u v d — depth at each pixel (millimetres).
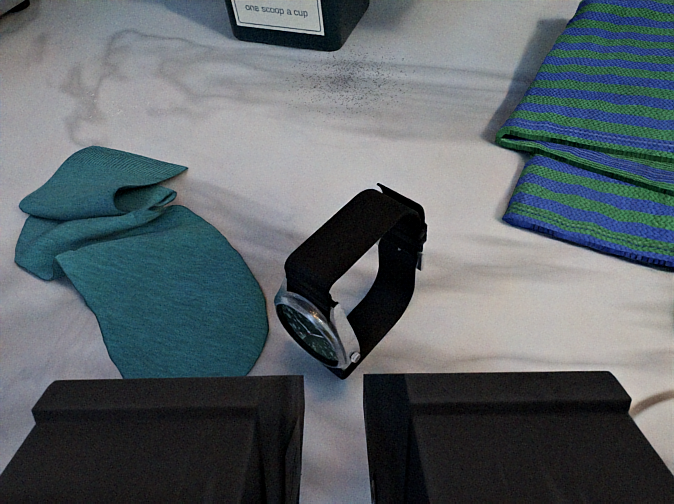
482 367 218
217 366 226
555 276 243
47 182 305
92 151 320
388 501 84
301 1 357
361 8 400
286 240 271
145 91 371
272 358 229
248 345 231
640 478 52
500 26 385
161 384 62
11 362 239
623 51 310
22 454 55
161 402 59
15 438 216
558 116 290
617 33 323
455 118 322
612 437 57
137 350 234
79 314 253
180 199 297
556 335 224
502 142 299
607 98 289
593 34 327
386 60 369
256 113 343
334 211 281
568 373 63
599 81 298
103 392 61
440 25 393
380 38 389
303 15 365
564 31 337
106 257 250
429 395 60
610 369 213
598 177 268
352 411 211
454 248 258
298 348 231
